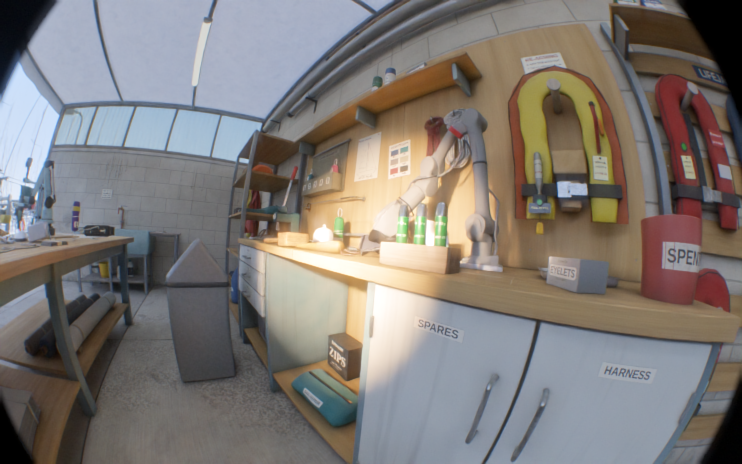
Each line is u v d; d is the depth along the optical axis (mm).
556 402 194
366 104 1168
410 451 367
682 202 181
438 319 360
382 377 445
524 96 554
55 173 884
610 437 106
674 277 105
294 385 921
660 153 236
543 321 239
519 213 629
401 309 420
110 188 1788
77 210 520
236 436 669
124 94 1454
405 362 404
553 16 418
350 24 1476
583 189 440
